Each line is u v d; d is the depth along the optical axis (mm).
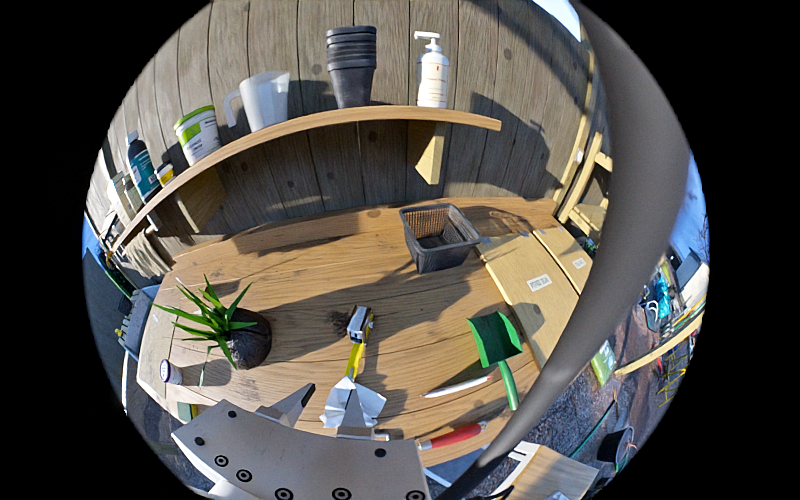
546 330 338
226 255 523
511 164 557
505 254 529
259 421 51
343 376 311
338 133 396
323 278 487
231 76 153
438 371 321
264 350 306
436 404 270
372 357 345
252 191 435
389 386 301
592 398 505
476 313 413
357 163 476
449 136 457
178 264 443
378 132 419
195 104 142
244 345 262
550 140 470
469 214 658
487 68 280
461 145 485
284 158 401
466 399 271
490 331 374
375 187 550
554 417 560
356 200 570
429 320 406
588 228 603
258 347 291
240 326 249
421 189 589
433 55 180
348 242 590
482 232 633
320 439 54
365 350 355
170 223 337
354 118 214
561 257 519
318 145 406
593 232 572
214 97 169
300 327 382
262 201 472
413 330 390
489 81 315
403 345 365
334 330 384
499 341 351
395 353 352
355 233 616
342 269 511
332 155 439
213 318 200
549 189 684
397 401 278
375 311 423
